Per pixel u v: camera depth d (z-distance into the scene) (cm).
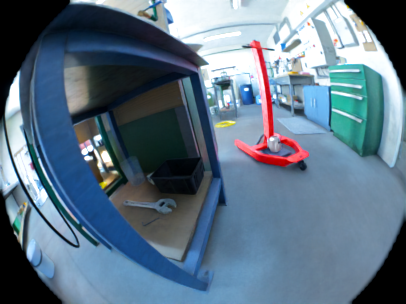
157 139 75.9
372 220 18.3
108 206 10.2
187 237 34.6
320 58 93.8
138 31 11.0
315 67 121.9
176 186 51.5
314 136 119.8
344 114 73.9
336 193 49.1
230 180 90.1
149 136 76.3
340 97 75.1
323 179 63.0
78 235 52.3
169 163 66.5
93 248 45.4
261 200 66.9
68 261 27.0
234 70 445.8
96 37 6.3
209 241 51.6
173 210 46.4
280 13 131.6
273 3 98.4
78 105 28.9
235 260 40.4
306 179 69.3
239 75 451.8
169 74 44.4
